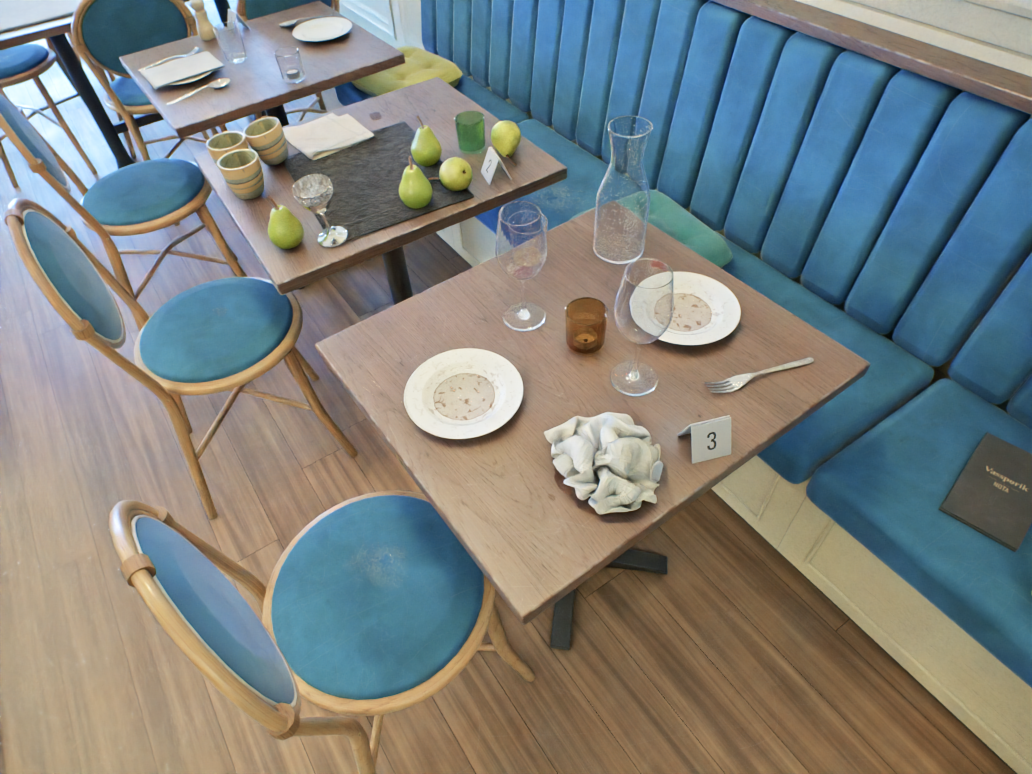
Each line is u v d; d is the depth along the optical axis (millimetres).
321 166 1542
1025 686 1125
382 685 1019
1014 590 1063
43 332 2348
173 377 1497
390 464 1877
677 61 1629
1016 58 1138
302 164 1553
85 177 3060
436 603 1092
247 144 1498
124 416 2059
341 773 1365
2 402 2130
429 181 1470
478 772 1352
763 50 1430
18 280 2562
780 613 1530
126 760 1406
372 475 1855
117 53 2286
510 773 1347
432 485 941
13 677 1538
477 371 1073
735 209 1642
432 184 1461
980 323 1275
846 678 1429
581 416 1008
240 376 1504
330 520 1217
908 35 1259
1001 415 1292
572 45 1912
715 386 1022
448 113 1687
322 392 2076
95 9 2164
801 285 1582
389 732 1411
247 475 1882
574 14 1861
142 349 1559
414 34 2984
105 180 2075
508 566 851
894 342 1572
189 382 1496
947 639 1228
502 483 936
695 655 1479
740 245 1681
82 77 2684
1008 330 1227
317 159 1564
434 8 2456
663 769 1335
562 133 2104
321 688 1027
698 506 1729
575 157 2024
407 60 2407
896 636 1344
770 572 1598
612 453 876
